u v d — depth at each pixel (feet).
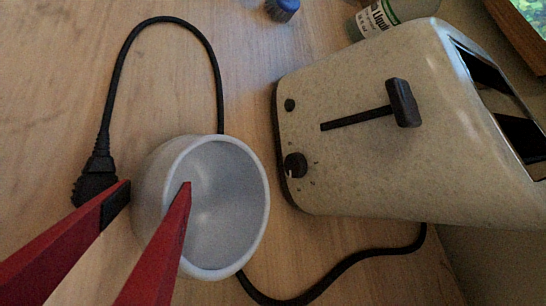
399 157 0.564
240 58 1.023
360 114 0.663
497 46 1.277
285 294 0.680
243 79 0.981
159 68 0.808
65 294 0.463
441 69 0.563
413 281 0.976
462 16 1.447
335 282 0.783
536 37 1.120
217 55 0.965
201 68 0.898
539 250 1.029
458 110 0.514
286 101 0.889
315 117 0.787
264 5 1.271
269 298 0.640
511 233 1.087
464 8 1.448
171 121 0.747
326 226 0.865
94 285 0.487
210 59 0.932
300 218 0.824
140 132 0.682
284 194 0.836
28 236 0.469
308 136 0.786
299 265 0.742
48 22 0.672
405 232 1.085
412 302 0.925
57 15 0.695
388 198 0.572
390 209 0.581
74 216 0.352
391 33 0.698
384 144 0.598
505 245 1.093
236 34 1.072
